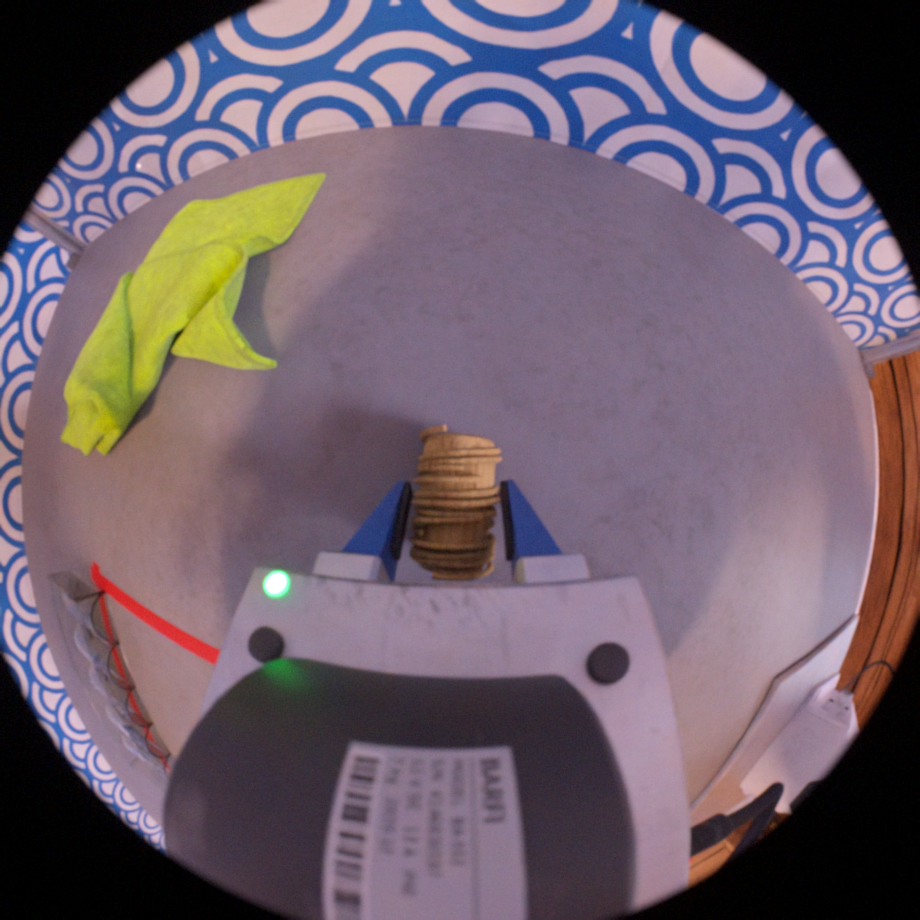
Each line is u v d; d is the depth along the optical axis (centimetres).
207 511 10.9
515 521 8.2
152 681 9.8
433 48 6.2
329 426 11.3
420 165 12.5
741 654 10.8
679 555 11.2
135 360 10.0
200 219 11.7
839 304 11.4
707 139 7.3
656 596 11.0
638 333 11.9
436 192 12.3
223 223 11.8
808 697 8.8
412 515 11.1
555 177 12.6
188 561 10.7
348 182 12.3
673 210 12.8
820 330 12.9
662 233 12.5
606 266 12.1
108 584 10.2
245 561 10.8
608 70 5.7
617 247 12.3
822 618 10.9
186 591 10.6
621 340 11.8
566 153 12.9
